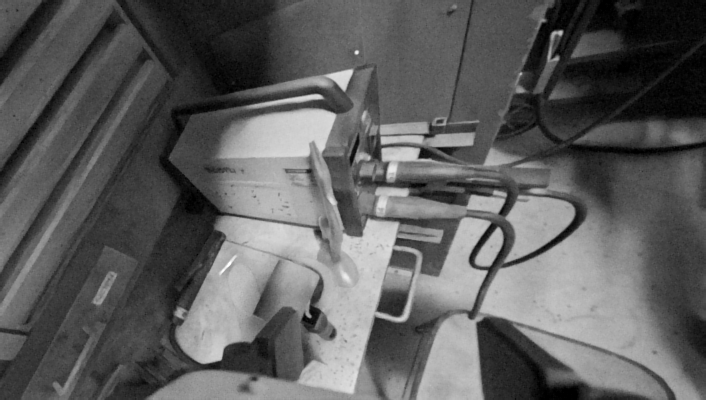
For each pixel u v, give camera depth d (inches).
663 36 33.67
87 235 19.42
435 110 20.12
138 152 21.31
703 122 37.59
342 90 13.37
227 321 23.32
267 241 24.69
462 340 23.68
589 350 19.85
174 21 21.64
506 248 16.38
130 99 20.75
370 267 19.23
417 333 43.99
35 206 17.10
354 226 18.75
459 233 46.82
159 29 20.75
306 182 16.31
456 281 44.23
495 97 17.59
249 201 22.26
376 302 18.11
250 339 21.47
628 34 35.63
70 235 19.09
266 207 22.38
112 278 21.43
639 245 35.88
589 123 44.01
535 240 41.38
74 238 19.50
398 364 43.56
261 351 3.83
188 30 22.40
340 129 13.55
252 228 26.23
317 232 22.50
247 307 22.80
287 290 10.76
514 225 43.44
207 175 21.14
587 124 44.09
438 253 38.34
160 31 20.85
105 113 20.98
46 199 17.64
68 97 17.97
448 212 15.68
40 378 18.57
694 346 30.67
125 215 21.46
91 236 19.63
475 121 19.47
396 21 16.19
